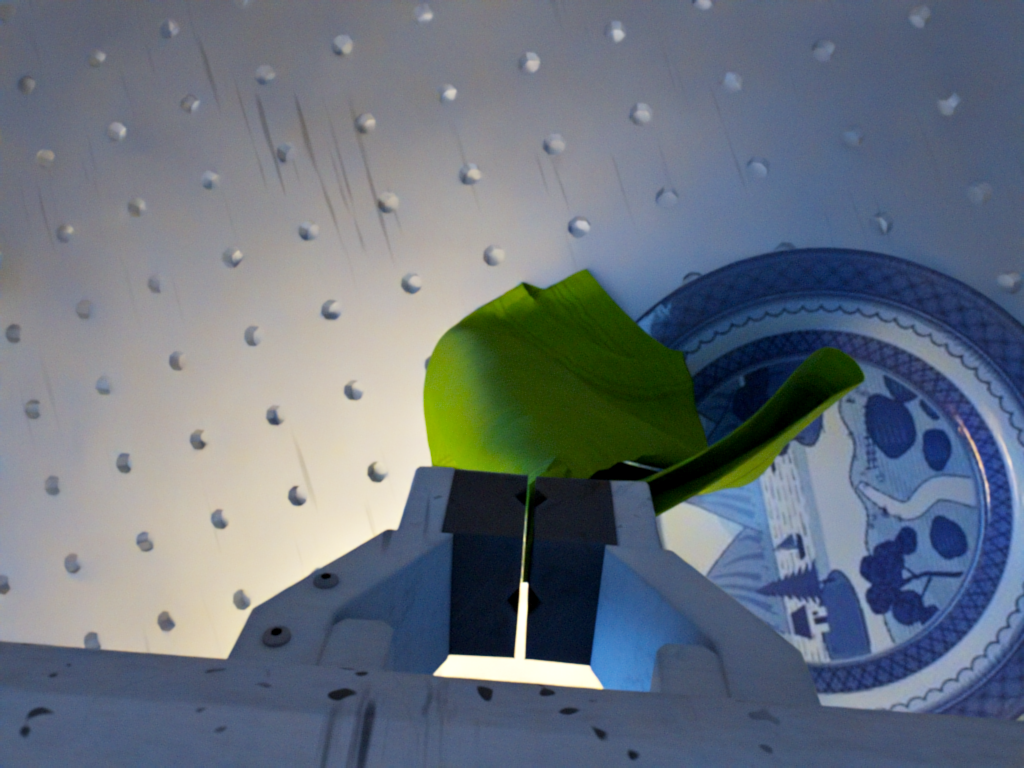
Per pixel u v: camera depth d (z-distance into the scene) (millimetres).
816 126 461
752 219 465
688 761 57
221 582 511
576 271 481
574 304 468
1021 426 423
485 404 228
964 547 435
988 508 433
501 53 491
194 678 62
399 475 495
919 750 59
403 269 497
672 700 63
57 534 529
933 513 438
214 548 512
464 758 56
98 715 57
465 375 306
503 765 56
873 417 444
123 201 528
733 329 447
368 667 74
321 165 507
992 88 447
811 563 447
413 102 499
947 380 432
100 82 532
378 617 87
